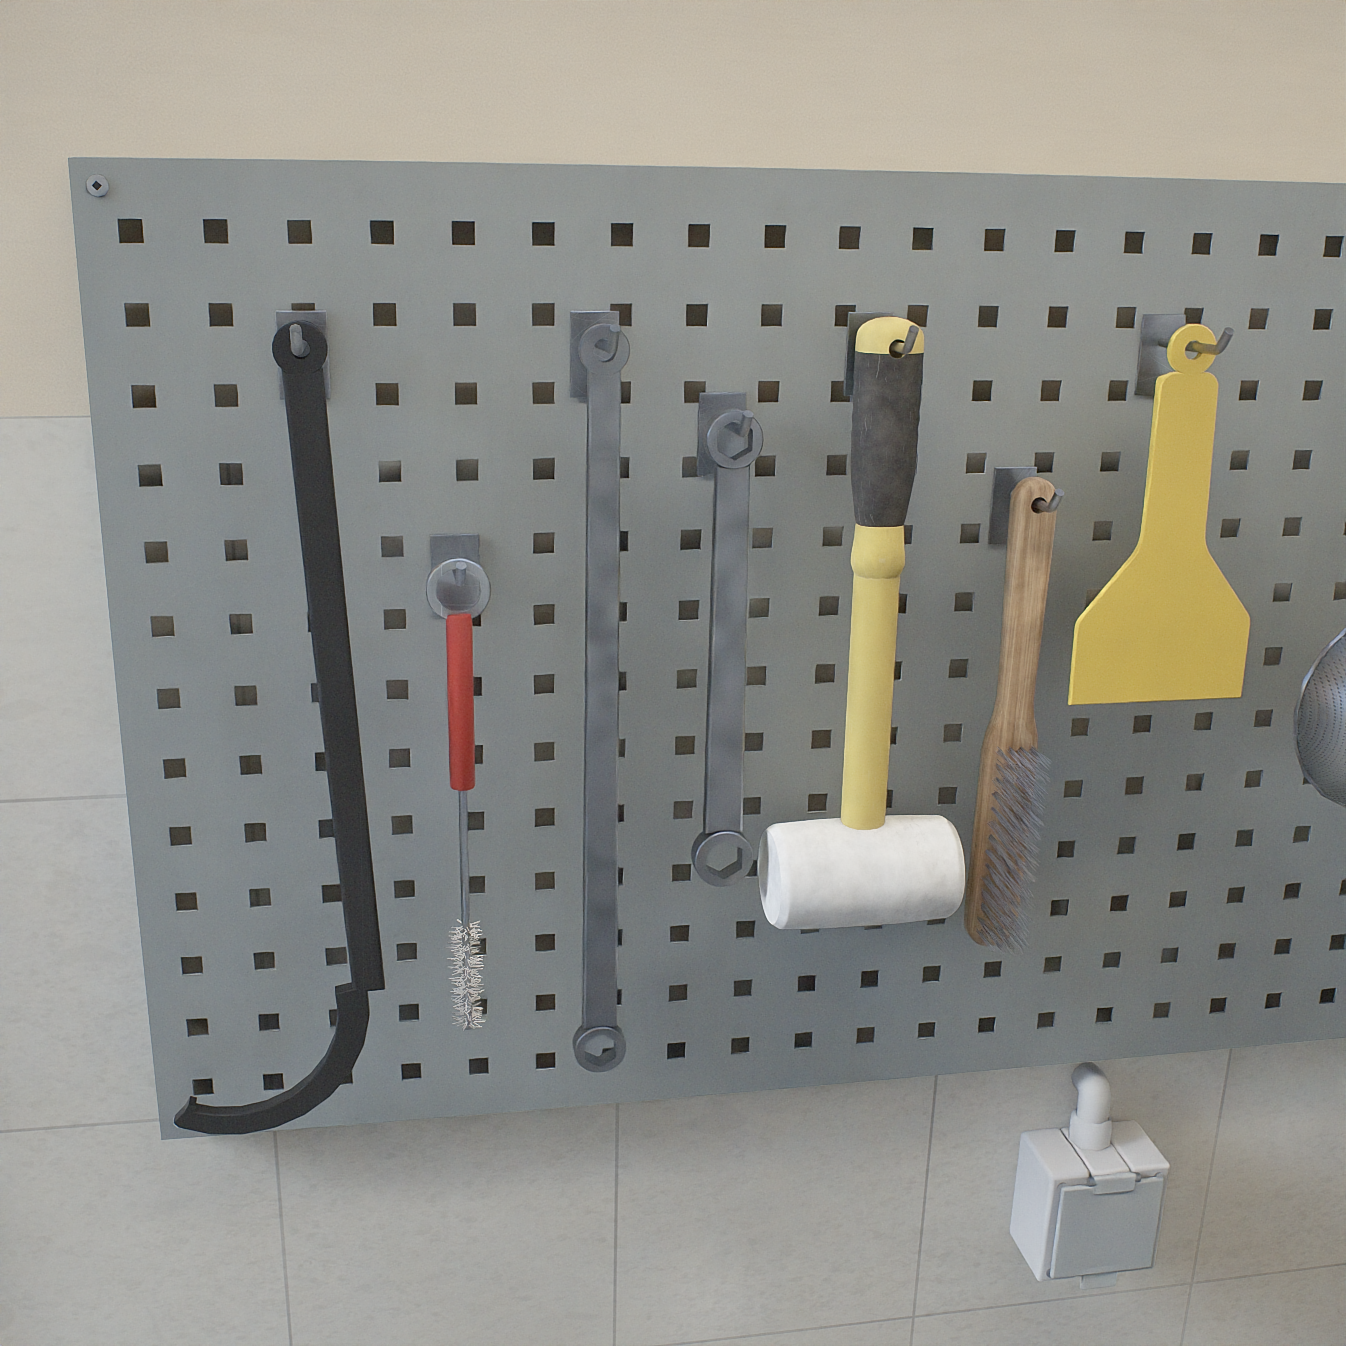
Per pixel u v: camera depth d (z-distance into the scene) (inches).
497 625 32.09
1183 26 31.41
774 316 31.85
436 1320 38.35
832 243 30.79
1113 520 33.79
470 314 30.77
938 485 32.82
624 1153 37.74
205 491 30.18
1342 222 32.53
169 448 29.80
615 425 29.69
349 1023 32.44
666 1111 37.56
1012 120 31.42
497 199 29.41
